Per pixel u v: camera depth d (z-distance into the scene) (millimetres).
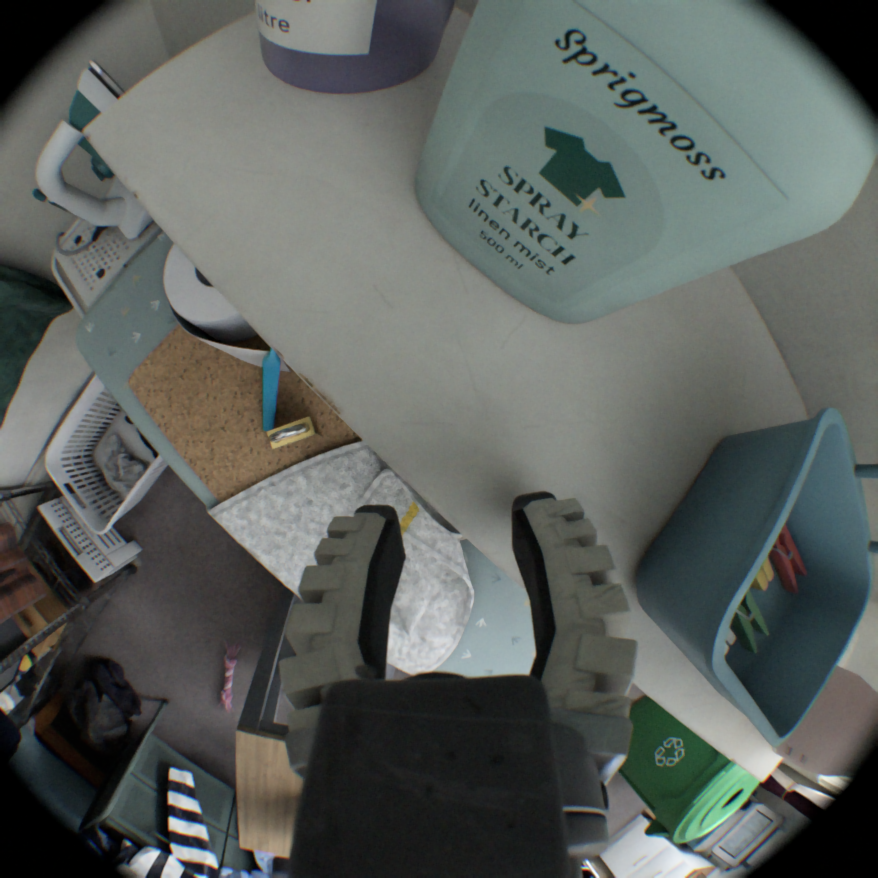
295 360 131
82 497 961
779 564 169
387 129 135
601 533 153
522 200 93
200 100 119
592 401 152
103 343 411
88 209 339
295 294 130
